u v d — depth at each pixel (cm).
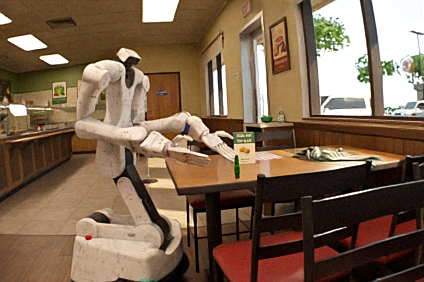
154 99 760.8
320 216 52.5
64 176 530.2
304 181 76.7
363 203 54.8
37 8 391.3
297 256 101.5
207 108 709.4
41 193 398.7
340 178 79.8
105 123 147.5
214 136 154.2
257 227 77.2
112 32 609.6
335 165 131.6
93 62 921.3
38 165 499.1
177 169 145.0
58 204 344.9
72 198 374.7
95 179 498.8
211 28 604.2
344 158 138.7
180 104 774.5
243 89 435.9
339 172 79.5
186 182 116.4
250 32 421.8
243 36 429.5
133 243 145.4
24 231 246.8
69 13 447.9
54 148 610.1
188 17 559.0
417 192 56.4
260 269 95.1
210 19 581.0
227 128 537.1
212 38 602.2
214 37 555.3
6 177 356.5
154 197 377.8
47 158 556.2
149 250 137.2
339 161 139.6
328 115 241.1
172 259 147.2
